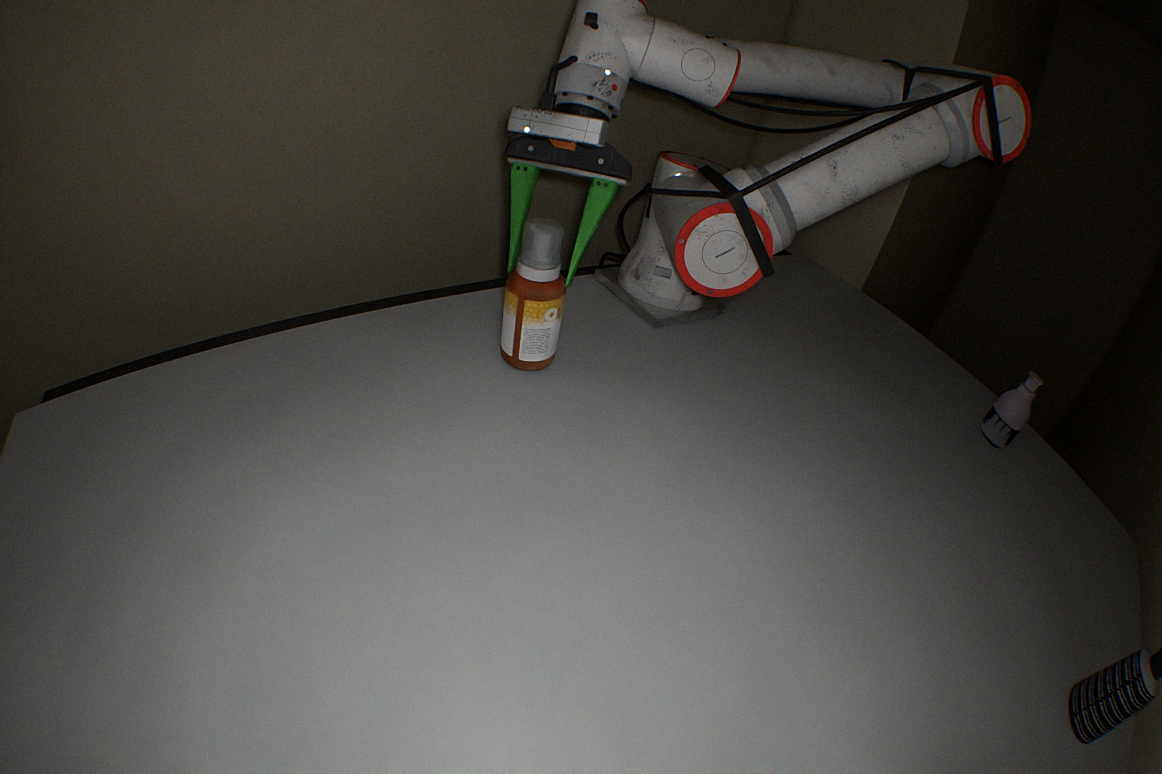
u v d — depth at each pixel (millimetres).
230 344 467
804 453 503
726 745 251
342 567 308
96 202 447
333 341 507
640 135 1043
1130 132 892
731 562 376
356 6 536
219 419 381
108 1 255
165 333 672
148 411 360
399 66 654
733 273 499
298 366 463
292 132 623
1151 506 490
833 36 917
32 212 355
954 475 521
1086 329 1484
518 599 321
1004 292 1896
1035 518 475
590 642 304
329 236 791
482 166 885
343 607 284
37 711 109
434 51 669
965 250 1872
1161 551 371
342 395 444
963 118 352
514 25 707
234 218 649
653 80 425
